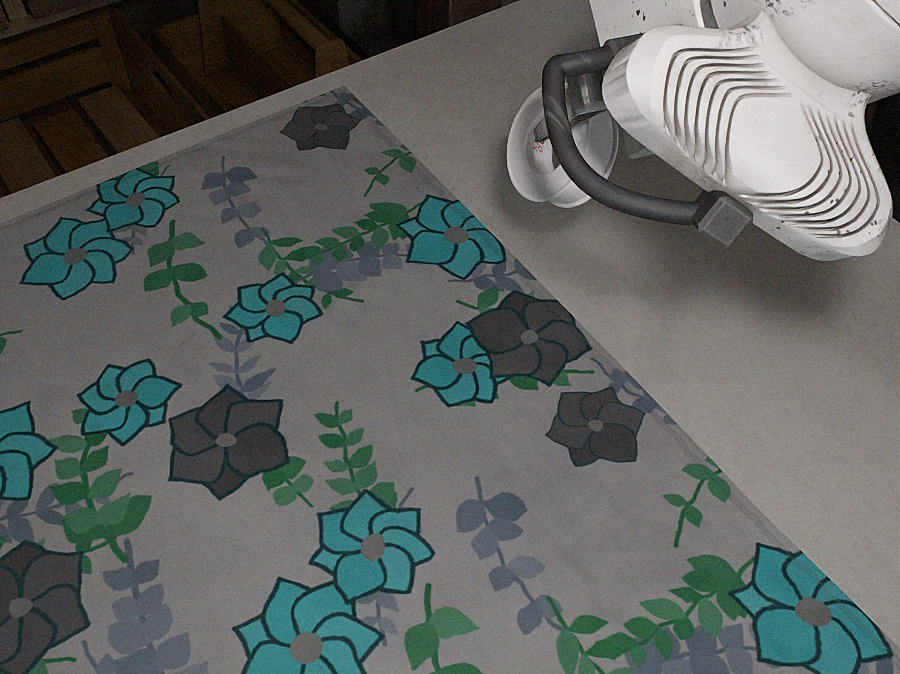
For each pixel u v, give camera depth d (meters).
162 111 1.585
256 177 0.856
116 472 0.669
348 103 0.921
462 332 0.749
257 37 1.756
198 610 0.608
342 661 0.589
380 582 0.621
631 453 0.683
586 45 0.984
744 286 0.783
